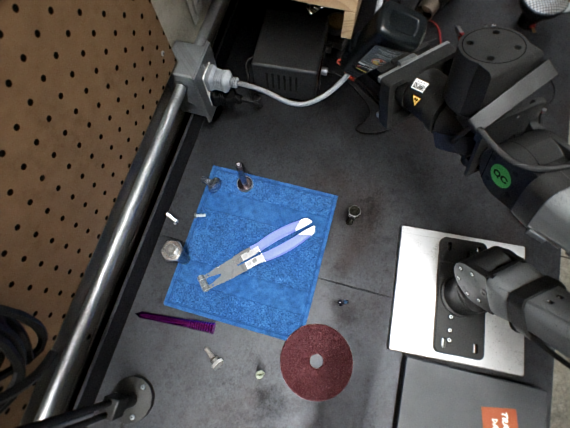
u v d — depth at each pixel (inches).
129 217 20.31
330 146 27.79
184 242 25.86
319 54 25.91
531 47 13.01
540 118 24.24
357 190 26.71
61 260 16.25
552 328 14.99
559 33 30.35
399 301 23.86
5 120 11.92
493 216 25.91
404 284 24.17
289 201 26.40
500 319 23.40
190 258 25.34
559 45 30.00
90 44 14.70
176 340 23.95
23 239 13.87
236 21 30.11
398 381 22.94
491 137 14.43
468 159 15.58
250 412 22.61
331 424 22.33
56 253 15.83
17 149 12.63
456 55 13.79
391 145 27.70
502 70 12.68
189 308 24.36
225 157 27.71
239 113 28.80
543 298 15.93
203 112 25.37
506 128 14.35
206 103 24.33
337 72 29.71
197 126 27.74
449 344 22.66
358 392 22.81
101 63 15.59
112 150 17.85
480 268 18.66
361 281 24.79
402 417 21.44
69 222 16.14
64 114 14.30
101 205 18.10
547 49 29.91
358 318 24.10
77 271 17.56
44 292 15.71
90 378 21.71
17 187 13.02
